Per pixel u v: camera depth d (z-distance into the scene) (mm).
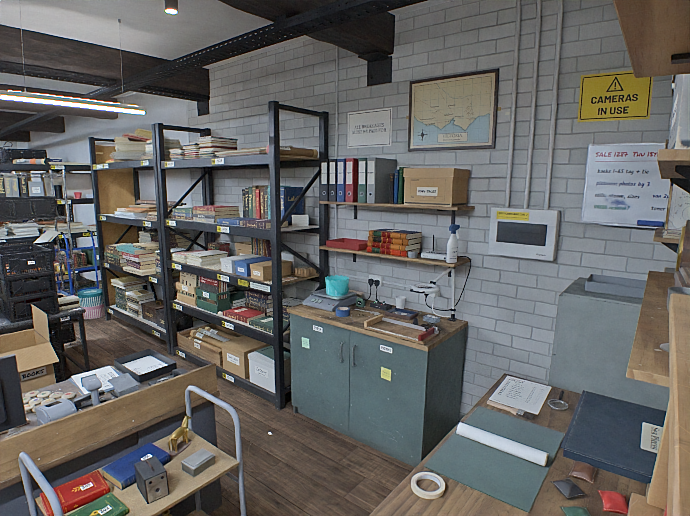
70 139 7091
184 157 3867
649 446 1398
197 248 4943
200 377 2088
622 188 2206
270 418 3252
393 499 1219
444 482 1292
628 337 1860
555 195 2441
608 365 1929
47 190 5726
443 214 2914
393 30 2919
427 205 2676
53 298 3394
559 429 1577
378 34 2786
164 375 2345
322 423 3185
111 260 5103
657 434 1468
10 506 1493
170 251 4219
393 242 2904
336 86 3302
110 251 5096
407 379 2566
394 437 2697
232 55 2759
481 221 2750
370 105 3155
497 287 2747
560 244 2464
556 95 2328
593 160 2275
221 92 4250
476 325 2878
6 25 2917
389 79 3006
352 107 3260
